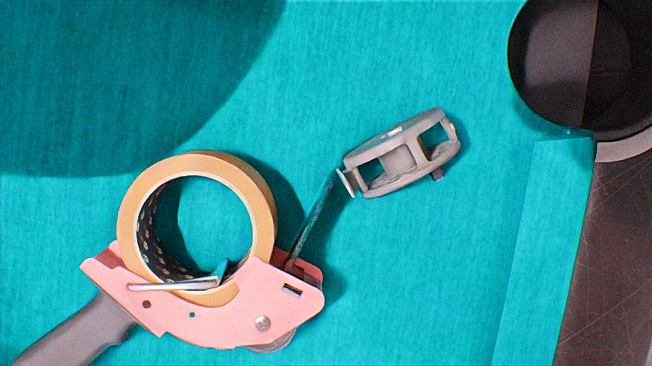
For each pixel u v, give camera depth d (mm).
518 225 456
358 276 459
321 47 442
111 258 442
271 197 434
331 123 448
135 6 438
